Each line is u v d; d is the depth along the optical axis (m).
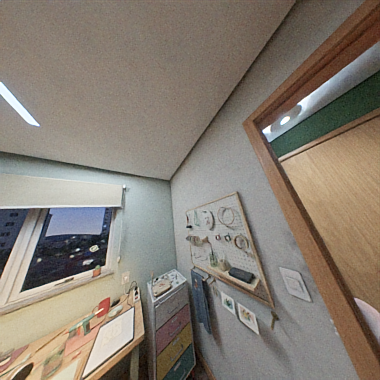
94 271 0.926
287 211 0.423
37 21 0.372
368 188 0.735
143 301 1.081
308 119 1.009
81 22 0.387
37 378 0.469
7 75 0.475
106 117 0.710
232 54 0.526
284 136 1.168
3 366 0.533
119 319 0.708
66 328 0.710
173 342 0.754
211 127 0.907
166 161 1.306
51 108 0.615
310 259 0.363
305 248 0.374
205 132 0.984
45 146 0.842
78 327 0.623
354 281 0.765
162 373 0.664
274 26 0.465
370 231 0.722
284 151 1.161
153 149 1.070
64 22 0.382
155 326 0.731
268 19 0.446
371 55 0.621
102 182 1.215
